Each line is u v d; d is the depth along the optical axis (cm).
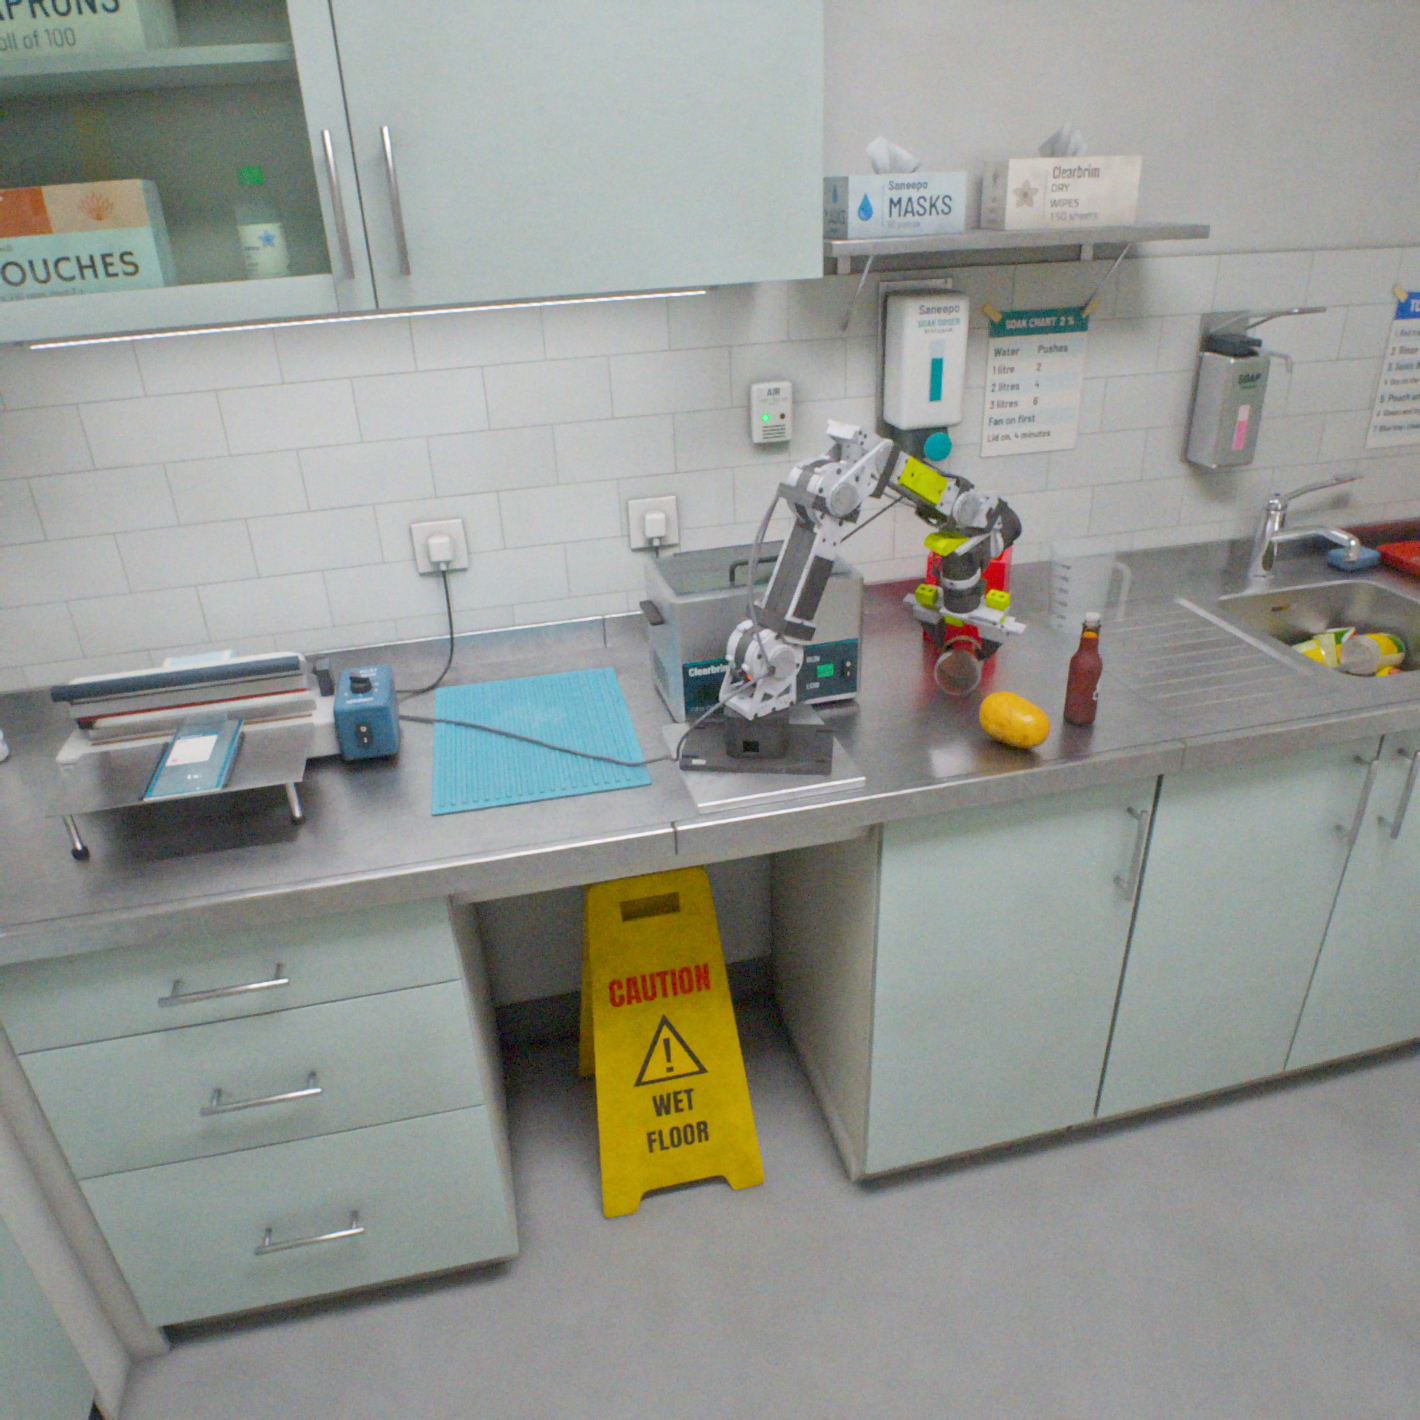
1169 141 171.1
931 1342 162.3
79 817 143.1
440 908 136.3
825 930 183.1
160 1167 145.0
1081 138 158.4
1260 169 176.6
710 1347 163.4
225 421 157.6
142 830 139.4
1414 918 183.2
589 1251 179.6
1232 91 169.7
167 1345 164.7
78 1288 150.5
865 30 154.0
